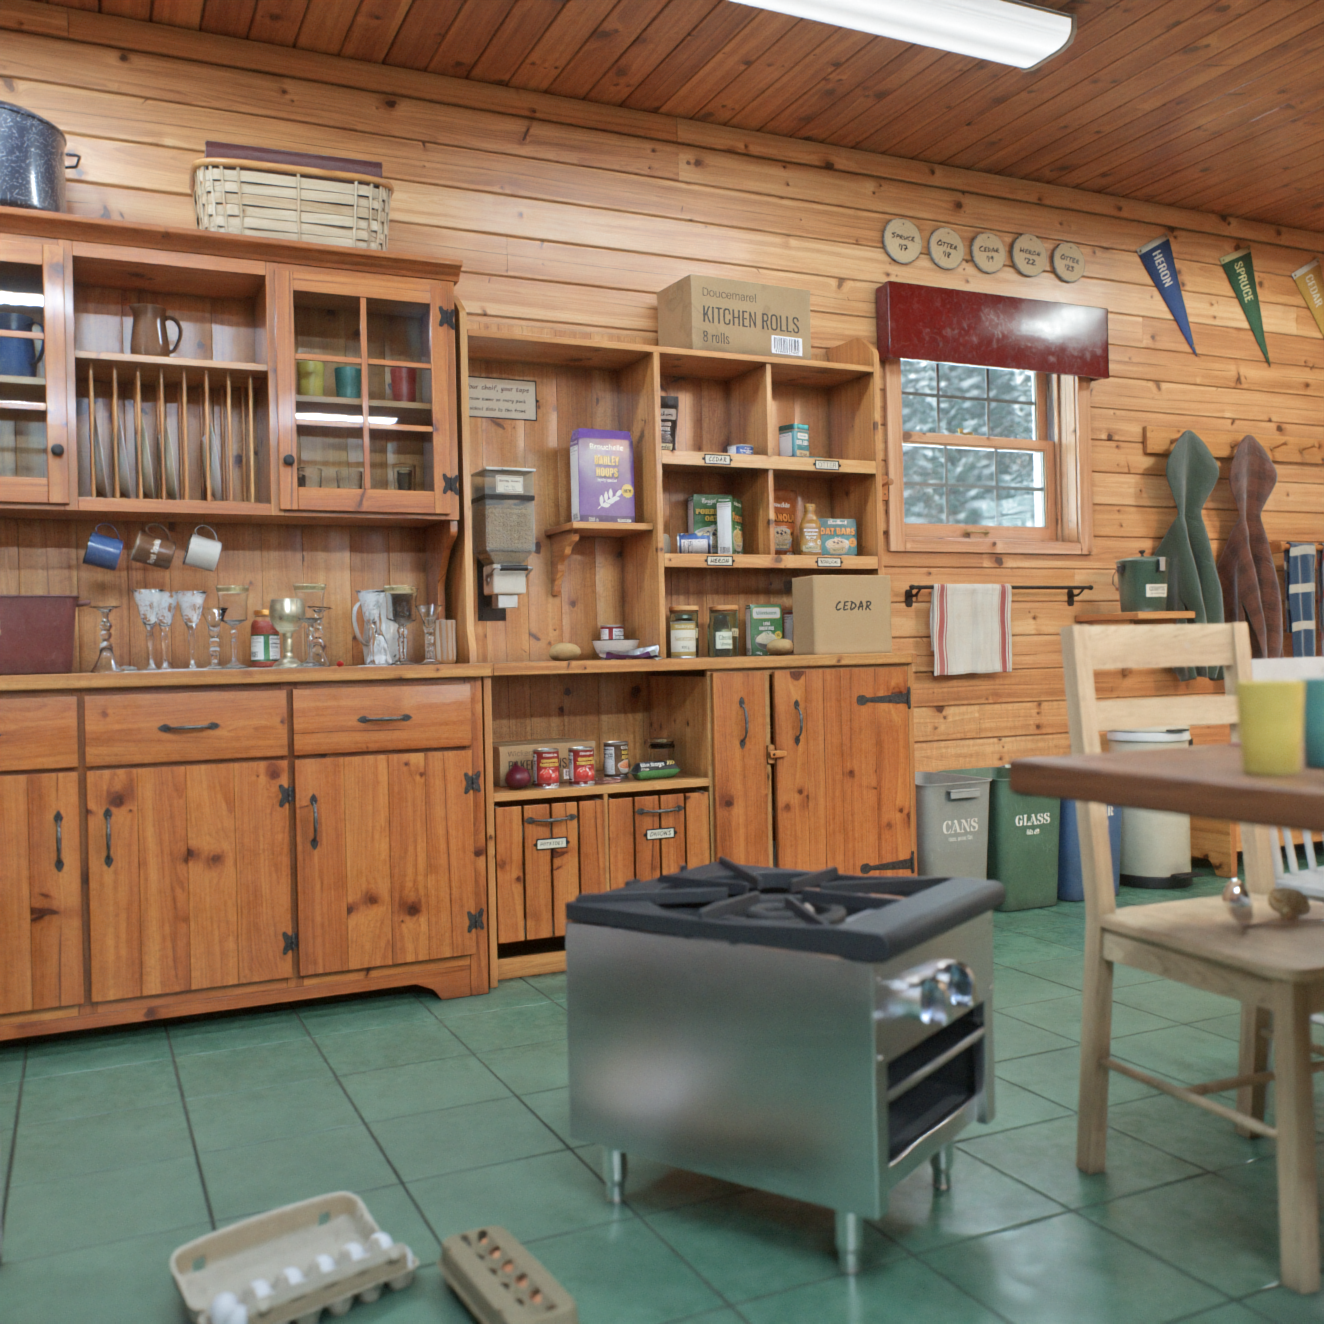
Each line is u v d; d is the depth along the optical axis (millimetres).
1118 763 1631
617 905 2043
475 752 3387
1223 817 1405
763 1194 2106
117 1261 1921
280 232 3352
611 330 4110
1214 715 2278
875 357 4194
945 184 4673
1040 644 4876
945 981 1913
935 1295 1765
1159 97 4133
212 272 3328
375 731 3252
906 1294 1770
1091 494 4967
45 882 2922
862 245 4540
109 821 2965
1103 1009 2137
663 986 1961
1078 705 2155
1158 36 3720
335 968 3204
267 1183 2196
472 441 3889
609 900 2074
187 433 3535
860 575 3986
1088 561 4985
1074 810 4410
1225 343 5320
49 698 2928
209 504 3272
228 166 3296
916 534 4749
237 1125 2474
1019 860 4291
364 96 3771
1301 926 2004
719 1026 1901
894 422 4564
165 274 3336
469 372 3887
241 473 3596
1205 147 4562
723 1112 1899
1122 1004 3167
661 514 3850
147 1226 2039
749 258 4334
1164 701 2246
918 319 4528
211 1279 1799
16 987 2895
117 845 2988
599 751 4065
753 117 4217
